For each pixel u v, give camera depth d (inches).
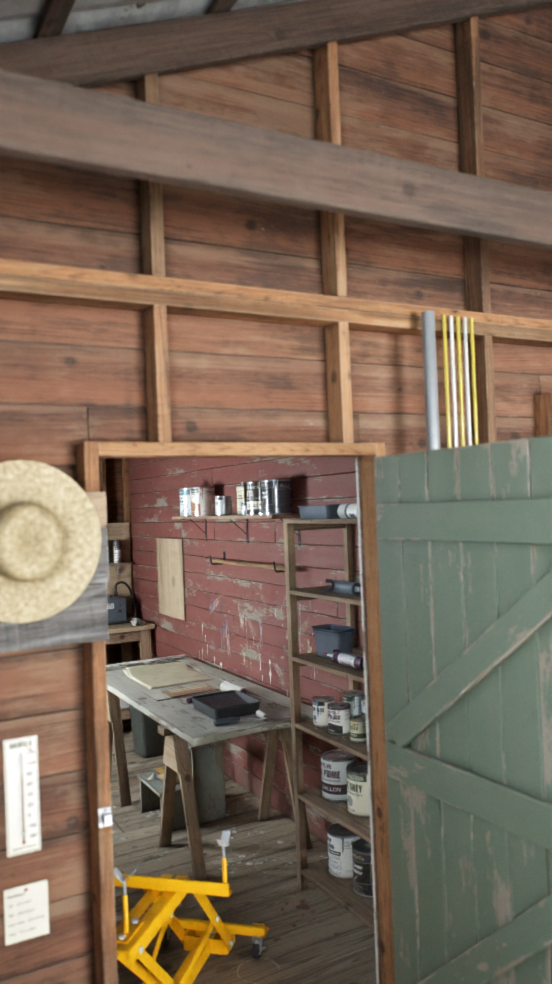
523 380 116.17
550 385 118.92
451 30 111.38
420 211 71.79
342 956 125.52
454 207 73.79
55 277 79.83
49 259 83.09
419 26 104.12
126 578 276.22
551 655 74.02
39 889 80.57
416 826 92.17
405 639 93.02
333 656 139.82
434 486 87.71
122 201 87.16
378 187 69.57
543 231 79.44
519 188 77.98
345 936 131.25
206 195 92.13
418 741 91.41
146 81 85.31
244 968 123.35
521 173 117.20
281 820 180.66
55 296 80.31
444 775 86.35
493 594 80.32
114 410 86.06
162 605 250.82
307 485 170.15
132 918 103.85
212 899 145.45
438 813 88.71
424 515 88.01
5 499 74.72
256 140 63.75
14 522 71.45
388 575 95.45
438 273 108.86
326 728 143.59
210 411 91.61
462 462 83.71
